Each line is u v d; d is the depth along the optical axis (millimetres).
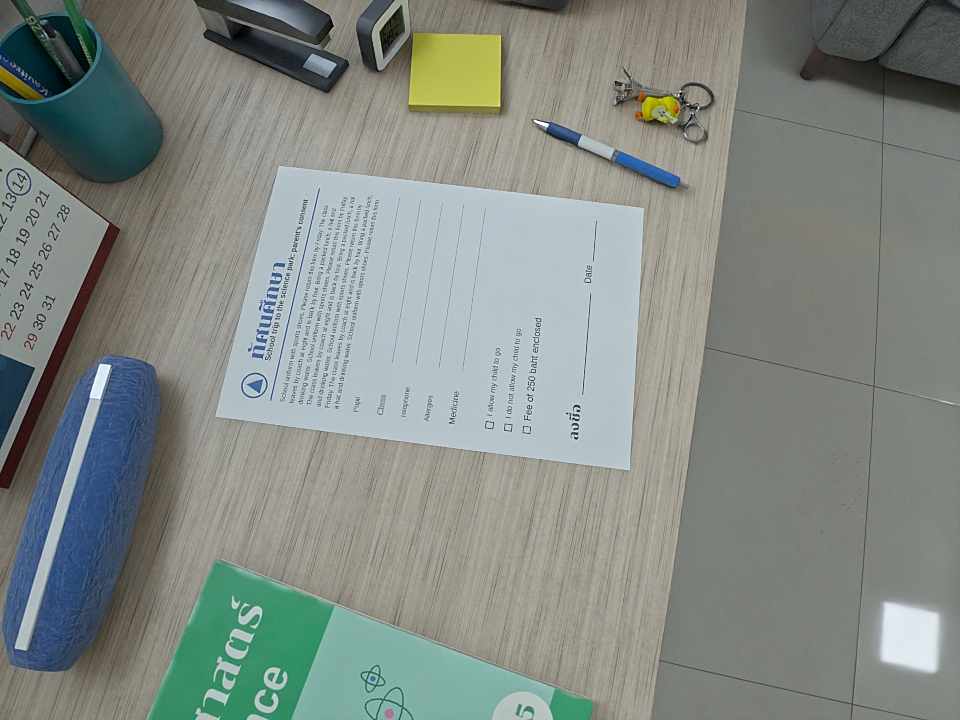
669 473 437
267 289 474
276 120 518
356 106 523
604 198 500
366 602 411
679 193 502
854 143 1405
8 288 403
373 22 485
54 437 399
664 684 1079
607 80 533
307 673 387
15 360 416
